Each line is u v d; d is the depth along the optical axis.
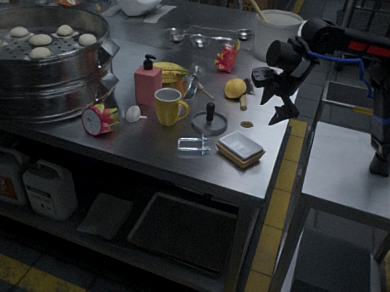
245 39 1.905
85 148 1.130
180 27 2.003
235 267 1.232
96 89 1.254
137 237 1.493
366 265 1.463
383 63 0.930
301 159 2.392
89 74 1.202
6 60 1.043
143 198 1.740
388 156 1.074
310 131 2.435
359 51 0.850
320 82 3.311
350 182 1.116
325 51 0.820
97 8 2.142
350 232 1.916
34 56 1.240
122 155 1.090
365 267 1.455
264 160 1.105
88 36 1.356
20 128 1.194
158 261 1.465
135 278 1.639
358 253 1.509
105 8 2.204
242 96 1.375
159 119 1.215
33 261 1.682
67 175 1.534
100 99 1.297
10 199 1.651
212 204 1.731
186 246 1.474
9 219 1.872
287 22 1.718
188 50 1.752
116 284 1.611
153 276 1.651
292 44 0.829
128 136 1.169
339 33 0.807
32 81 1.098
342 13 4.074
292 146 2.503
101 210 1.660
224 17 2.179
